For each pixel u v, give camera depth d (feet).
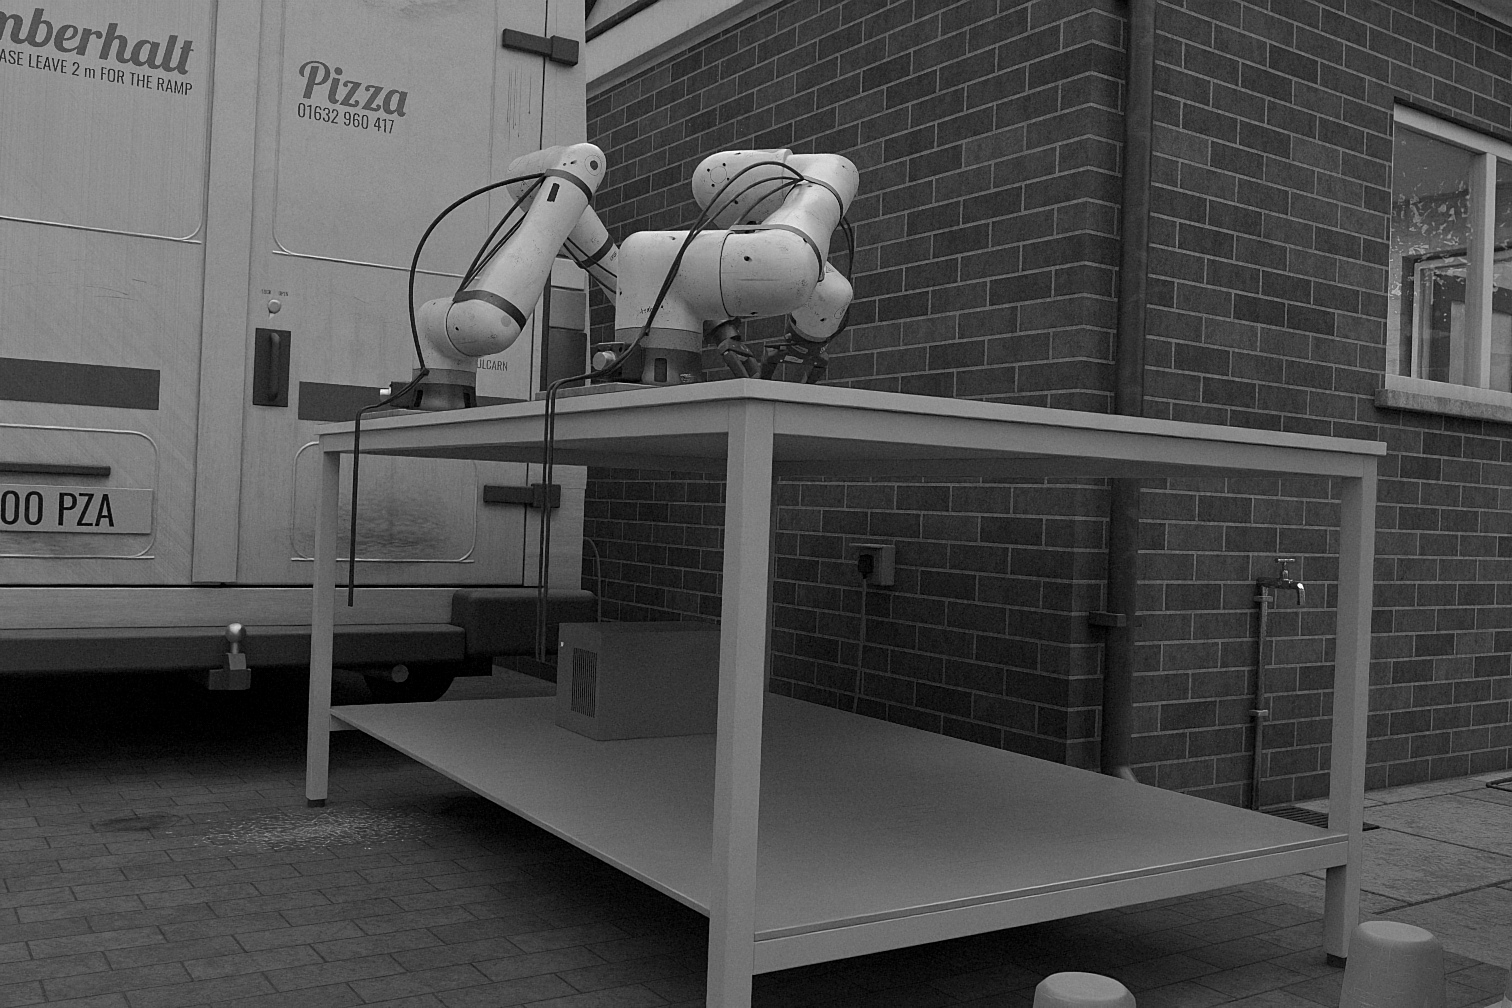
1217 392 11.354
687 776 8.427
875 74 12.715
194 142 11.204
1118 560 10.368
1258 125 11.597
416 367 9.400
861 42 12.912
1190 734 11.247
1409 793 12.665
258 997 6.484
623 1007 6.563
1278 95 11.743
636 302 6.725
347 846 9.333
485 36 12.588
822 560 13.151
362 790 11.106
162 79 11.054
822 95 13.413
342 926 7.607
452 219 12.449
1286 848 7.198
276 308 11.589
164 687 16.249
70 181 10.697
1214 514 11.361
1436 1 13.090
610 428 6.303
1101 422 6.332
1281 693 11.915
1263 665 11.629
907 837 7.061
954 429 5.891
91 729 13.295
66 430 10.716
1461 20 13.342
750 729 5.353
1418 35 12.925
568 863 9.137
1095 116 10.492
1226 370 11.414
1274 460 7.079
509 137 12.740
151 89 11.012
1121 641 10.351
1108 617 10.371
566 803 7.543
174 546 11.182
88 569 10.826
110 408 10.894
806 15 13.690
